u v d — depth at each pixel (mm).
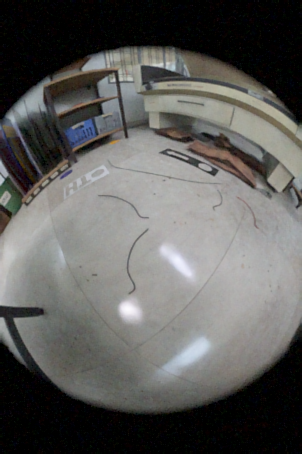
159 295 306
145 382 129
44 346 148
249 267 309
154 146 753
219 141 703
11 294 240
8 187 380
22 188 493
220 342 196
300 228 342
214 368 131
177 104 539
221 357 156
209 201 460
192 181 520
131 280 327
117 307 290
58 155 822
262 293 249
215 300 279
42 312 239
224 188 503
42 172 611
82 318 264
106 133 741
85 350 196
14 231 464
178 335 237
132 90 669
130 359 194
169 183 519
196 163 609
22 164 375
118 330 252
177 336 236
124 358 195
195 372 140
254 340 149
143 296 306
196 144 685
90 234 412
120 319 271
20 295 257
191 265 342
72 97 369
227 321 234
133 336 242
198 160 631
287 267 260
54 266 351
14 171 326
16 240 422
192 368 154
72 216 462
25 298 257
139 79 365
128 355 203
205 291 298
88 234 412
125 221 430
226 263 332
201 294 295
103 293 311
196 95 370
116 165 632
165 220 423
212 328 232
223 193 485
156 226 413
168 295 304
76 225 436
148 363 185
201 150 654
